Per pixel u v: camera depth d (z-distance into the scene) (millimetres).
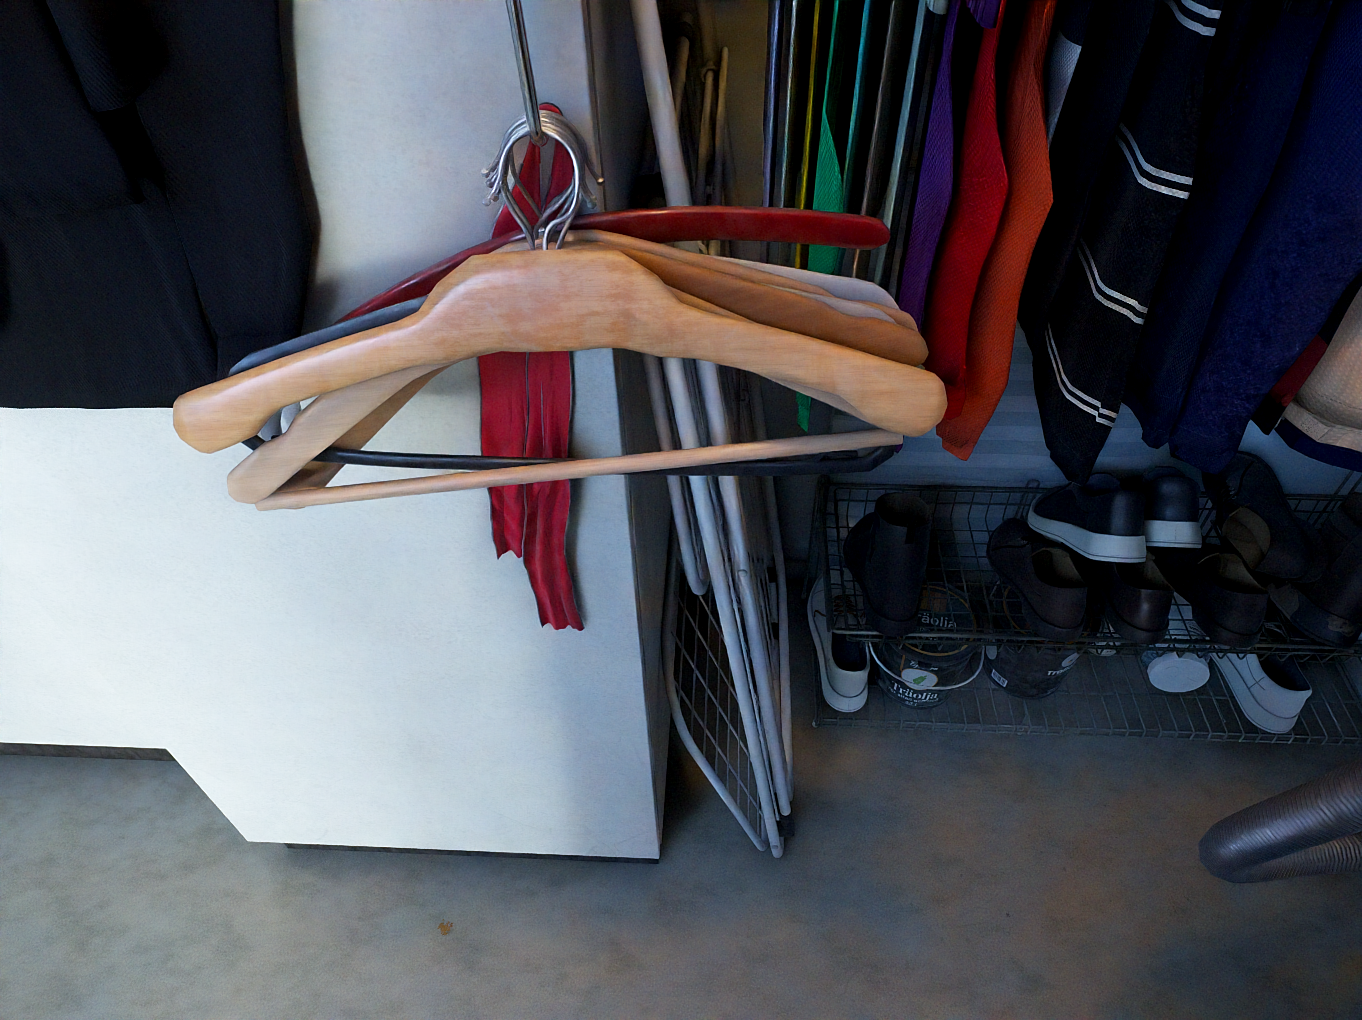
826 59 655
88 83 432
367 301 590
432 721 1013
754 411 1347
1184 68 561
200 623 895
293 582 838
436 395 664
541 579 789
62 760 1526
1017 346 1292
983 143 582
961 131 676
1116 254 638
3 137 460
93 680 1254
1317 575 1240
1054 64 588
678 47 889
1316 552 1234
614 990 1265
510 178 538
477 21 475
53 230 544
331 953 1305
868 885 1360
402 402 572
